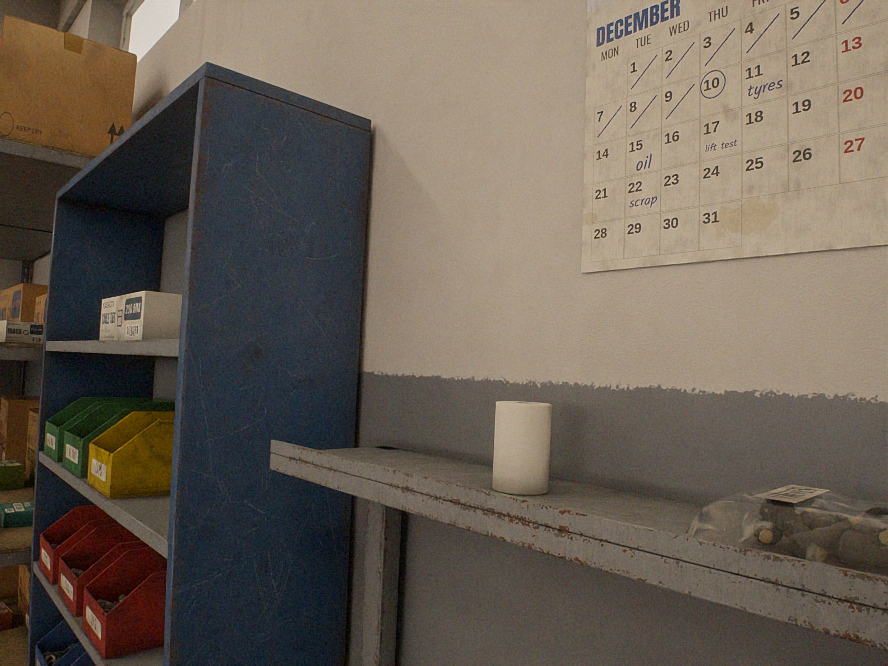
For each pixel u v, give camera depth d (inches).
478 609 29.00
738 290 21.28
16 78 58.17
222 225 30.98
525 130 28.93
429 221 33.49
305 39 45.18
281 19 48.35
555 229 27.27
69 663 49.74
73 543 49.91
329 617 34.94
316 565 34.42
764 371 20.46
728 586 13.61
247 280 31.87
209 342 30.49
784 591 12.75
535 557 26.82
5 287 120.22
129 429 44.16
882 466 17.76
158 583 39.52
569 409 26.09
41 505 54.65
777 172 20.44
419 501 21.31
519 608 27.25
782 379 20.02
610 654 23.82
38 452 54.59
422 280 33.58
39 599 54.31
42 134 59.71
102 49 63.30
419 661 31.70
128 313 40.60
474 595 29.25
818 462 19.05
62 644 54.32
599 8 26.15
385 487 22.71
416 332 33.64
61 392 55.94
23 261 121.63
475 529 19.32
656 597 22.64
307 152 34.28
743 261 21.21
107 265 58.72
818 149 19.53
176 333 39.77
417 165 34.57
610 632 23.90
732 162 21.59
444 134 33.09
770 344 20.38
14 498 73.72
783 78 20.45
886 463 17.69
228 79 31.19
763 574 13.08
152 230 61.59
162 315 39.18
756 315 20.78
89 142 62.52
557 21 27.93
